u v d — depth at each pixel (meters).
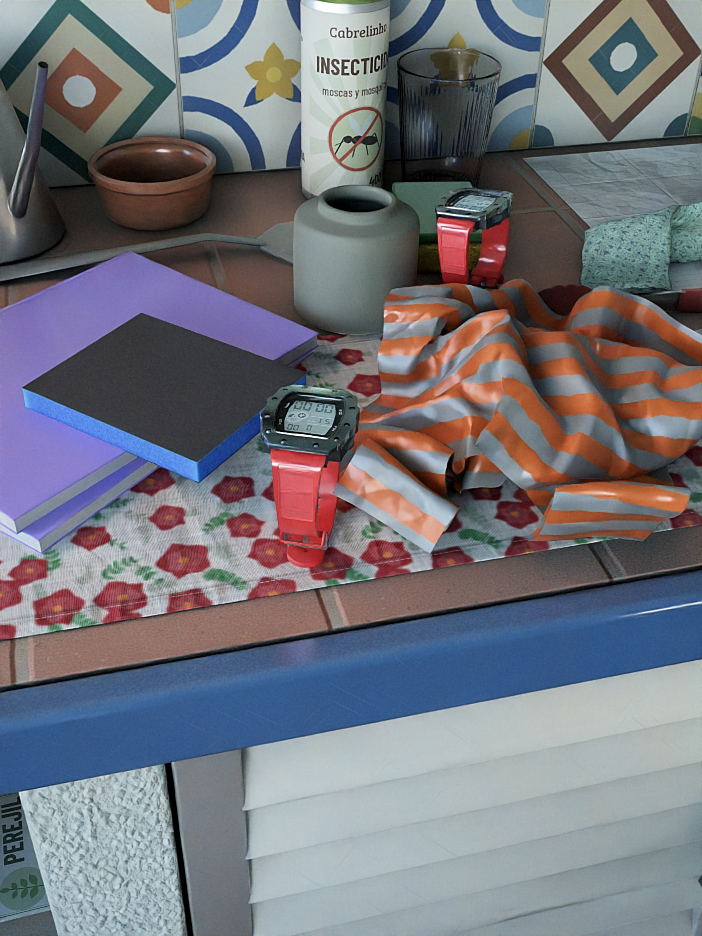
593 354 0.596
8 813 0.888
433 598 0.508
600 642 0.511
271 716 0.483
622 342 0.647
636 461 0.549
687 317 0.723
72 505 0.538
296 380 0.592
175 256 0.778
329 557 0.526
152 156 0.851
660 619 0.512
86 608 0.496
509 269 0.773
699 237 0.776
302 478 0.472
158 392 0.580
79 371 0.595
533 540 0.530
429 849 0.642
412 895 0.668
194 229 0.814
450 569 0.524
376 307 0.677
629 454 0.548
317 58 0.783
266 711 0.480
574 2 0.881
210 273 0.759
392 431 0.544
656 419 0.557
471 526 0.547
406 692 0.497
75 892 0.570
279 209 0.845
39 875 0.845
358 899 0.659
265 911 0.645
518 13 0.875
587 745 0.629
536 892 0.712
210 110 0.859
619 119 0.955
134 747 0.473
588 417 0.546
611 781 0.661
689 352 0.622
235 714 0.476
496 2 0.865
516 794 0.626
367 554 0.529
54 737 0.456
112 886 0.575
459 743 0.588
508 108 0.922
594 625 0.503
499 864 0.678
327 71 0.785
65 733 0.456
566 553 0.534
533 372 0.580
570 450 0.541
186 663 0.473
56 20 0.791
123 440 0.556
